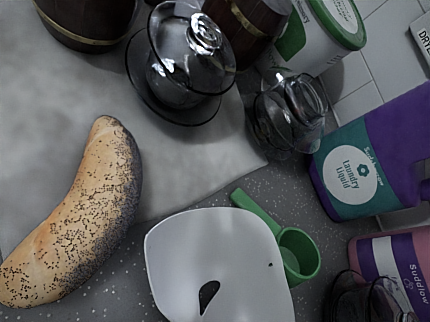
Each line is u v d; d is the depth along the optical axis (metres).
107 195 0.186
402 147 0.300
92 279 0.205
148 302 0.222
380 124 0.318
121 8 0.218
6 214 0.187
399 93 0.435
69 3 0.201
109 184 0.190
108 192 0.188
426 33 0.386
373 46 0.456
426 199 0.317
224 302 0.255
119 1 0.211
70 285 0.169
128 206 0.196
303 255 0.303
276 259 0.263
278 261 0.263
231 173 0.319
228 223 0.253
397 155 0.305
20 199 0.194
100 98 0.256
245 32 0.287
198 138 0.309
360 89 0.483
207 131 0.320
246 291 0.265
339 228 0.412
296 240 0.304
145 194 0.250
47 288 0.161
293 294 0.315
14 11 0.236
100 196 0.184
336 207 0.383
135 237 0.233
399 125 0.300
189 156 0.293
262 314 0.263
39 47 0.238
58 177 0.213
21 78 0.221
